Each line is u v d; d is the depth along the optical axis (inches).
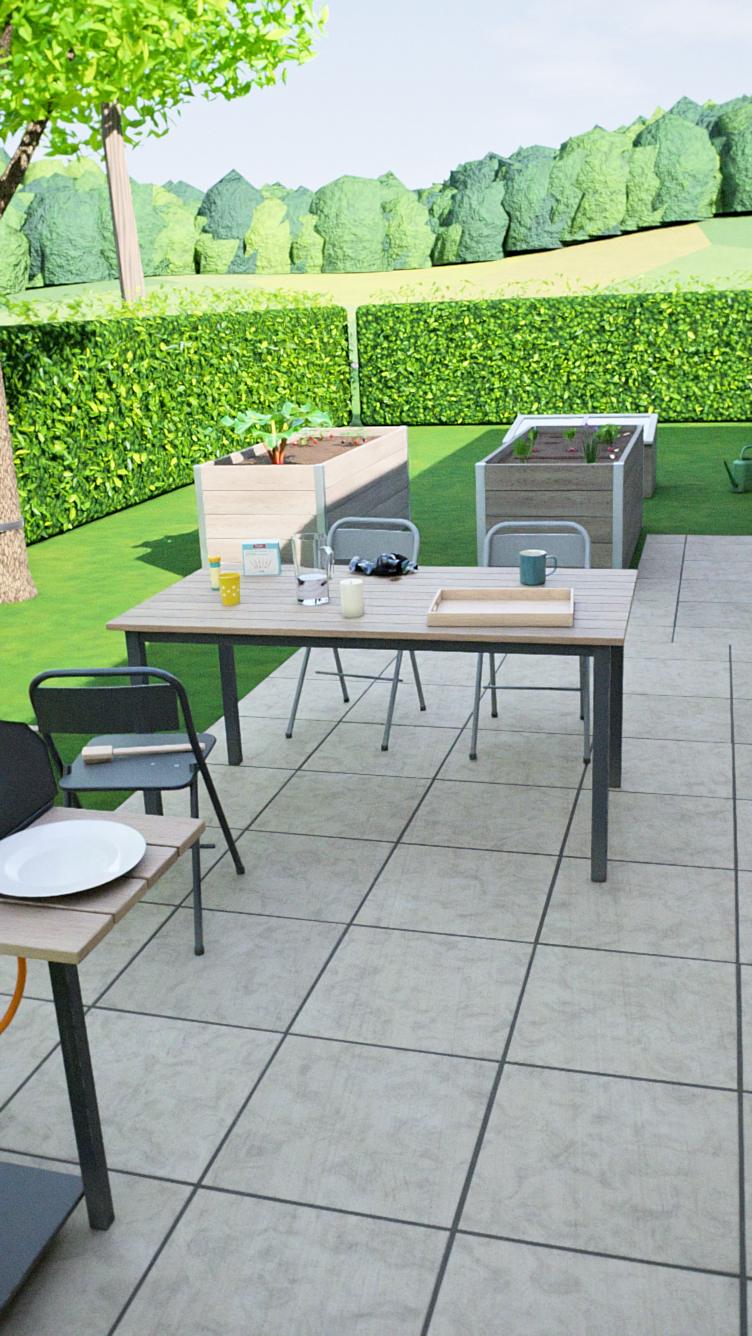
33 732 72.14
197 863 119.80
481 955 117.40
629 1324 73.99
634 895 127.68
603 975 112.94
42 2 233.68
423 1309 75.92
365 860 138.63
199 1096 98.07
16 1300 77.90
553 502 251.73
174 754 125.15
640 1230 81.63
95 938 59.13
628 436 311.06
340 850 141.46
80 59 207.82
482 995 110.64
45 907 62.25
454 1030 105.53
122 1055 103.98
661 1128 91.69
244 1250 81.53
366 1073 100.14
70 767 121.20
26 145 253.13
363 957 118.12
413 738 176.50
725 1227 81.43
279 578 153.27
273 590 146.99
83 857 66.98
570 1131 91.95
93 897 62.73
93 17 209.73
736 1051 100.62
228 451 467.90
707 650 212.26
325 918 125.97
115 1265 80.61
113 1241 82.77
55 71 256.53
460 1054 102.14
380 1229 82.88
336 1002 110.64
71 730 113.71
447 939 120.69
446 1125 93.30
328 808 153.45
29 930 59.60
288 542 271.12
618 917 123.36
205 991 113.40
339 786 160.23
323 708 191.22
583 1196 85.11
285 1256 80.84
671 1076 97.85
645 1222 82.33
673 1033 103.53
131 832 68.47
